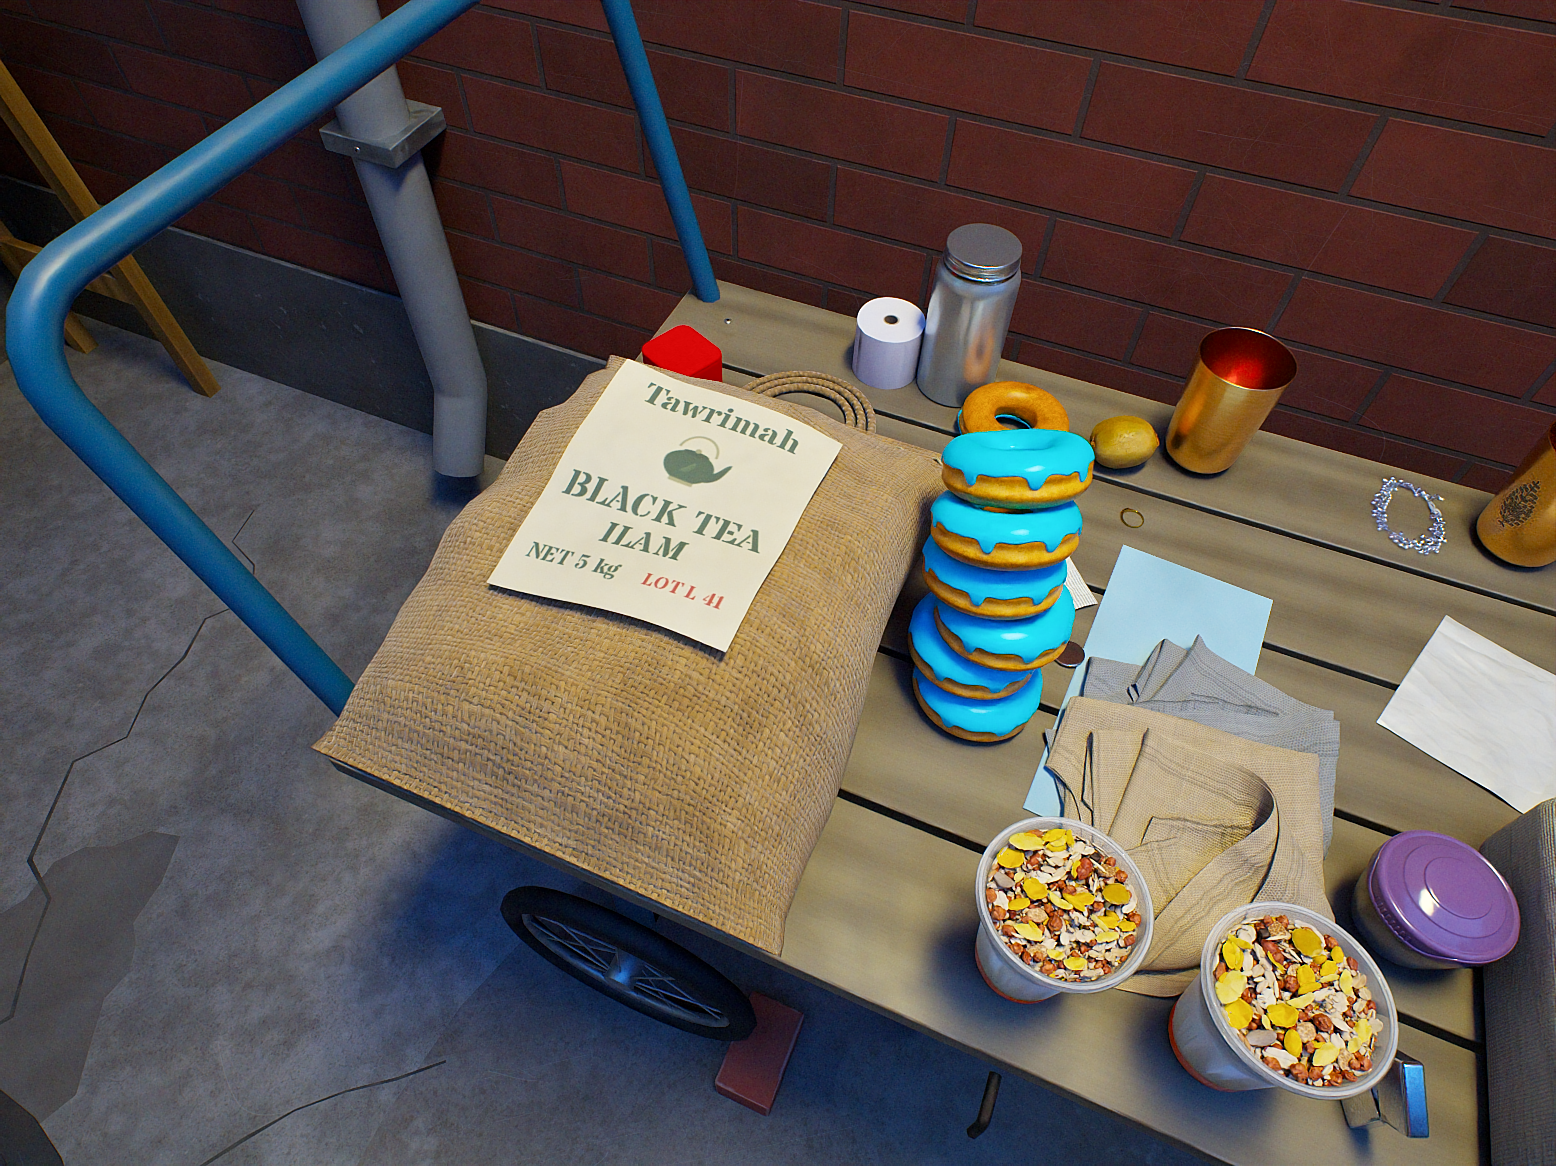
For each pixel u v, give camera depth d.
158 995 1.134
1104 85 0.836
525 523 0.591
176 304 1.700
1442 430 0.948
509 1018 1.124
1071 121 0.869
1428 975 0.609
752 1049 1.053
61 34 1.314
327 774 1.303
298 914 1.191
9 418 1.699
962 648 0.641
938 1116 1.069
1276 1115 0.561
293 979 1.146
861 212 1.024
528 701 0.535
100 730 1.338
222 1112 1.063
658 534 0.575
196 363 1.686
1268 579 0.795
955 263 0.805
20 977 1.144
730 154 1.035
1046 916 0.511
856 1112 1.070
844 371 0.942
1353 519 0.835
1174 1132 0.555
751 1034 1.062
